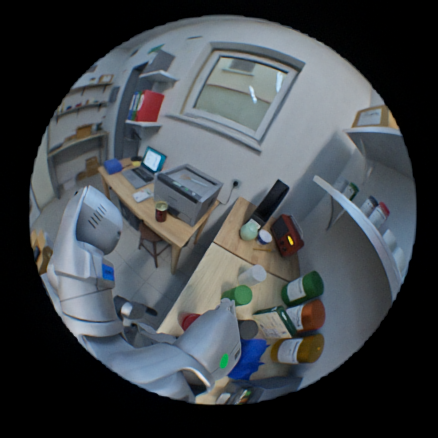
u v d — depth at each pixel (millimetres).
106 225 77
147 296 766
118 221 96
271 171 788
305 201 788
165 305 785
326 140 507
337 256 372
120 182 694
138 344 340
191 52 346
